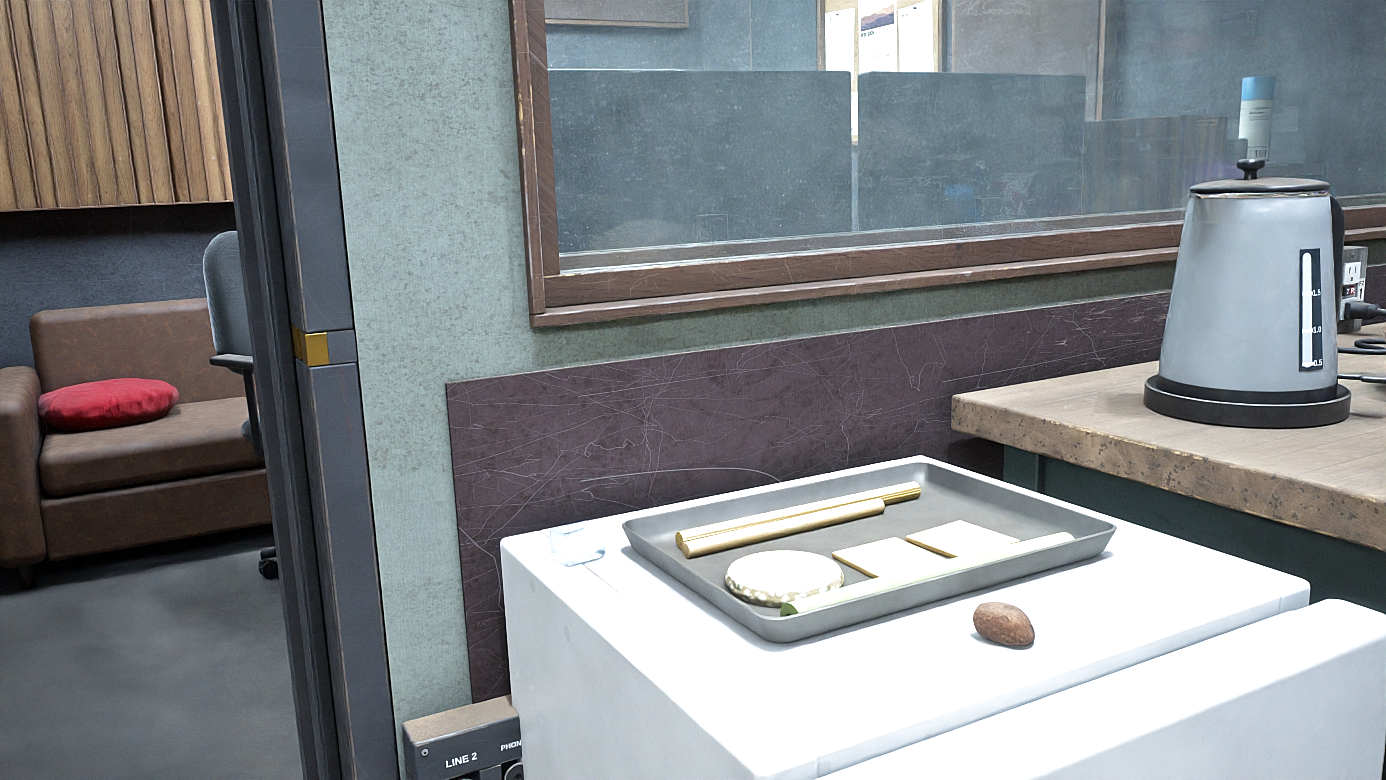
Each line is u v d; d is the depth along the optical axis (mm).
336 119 838
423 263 889
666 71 1549
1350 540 792
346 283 862
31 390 3348
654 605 777
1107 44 2868
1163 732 616
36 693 2503
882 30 3692
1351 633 704
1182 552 842
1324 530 808
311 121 830
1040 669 659
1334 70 2388
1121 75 2885
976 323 1186
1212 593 762
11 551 3073
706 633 727
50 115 3651
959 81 1795
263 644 2724
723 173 1612
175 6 3781
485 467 939
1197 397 1009
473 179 897
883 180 1743
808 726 601
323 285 854
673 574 813
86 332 3672
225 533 3611
